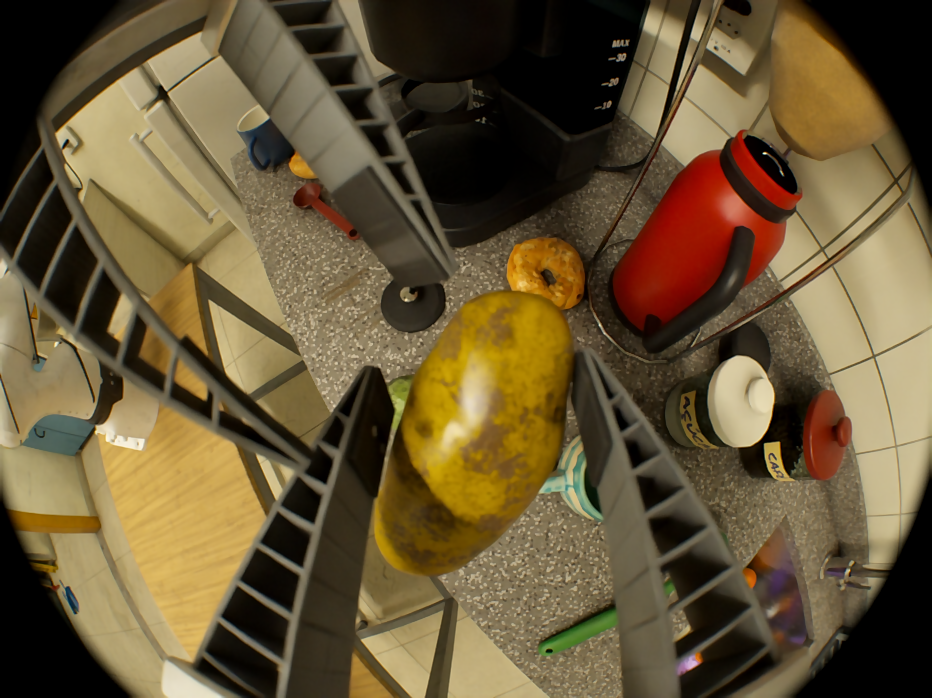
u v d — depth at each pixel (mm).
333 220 416
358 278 408
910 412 118
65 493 848
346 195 75
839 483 257
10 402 118
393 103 487
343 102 63
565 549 313
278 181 467
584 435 88
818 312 260
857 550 190
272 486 1157
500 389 81
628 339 376
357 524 74
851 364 224
